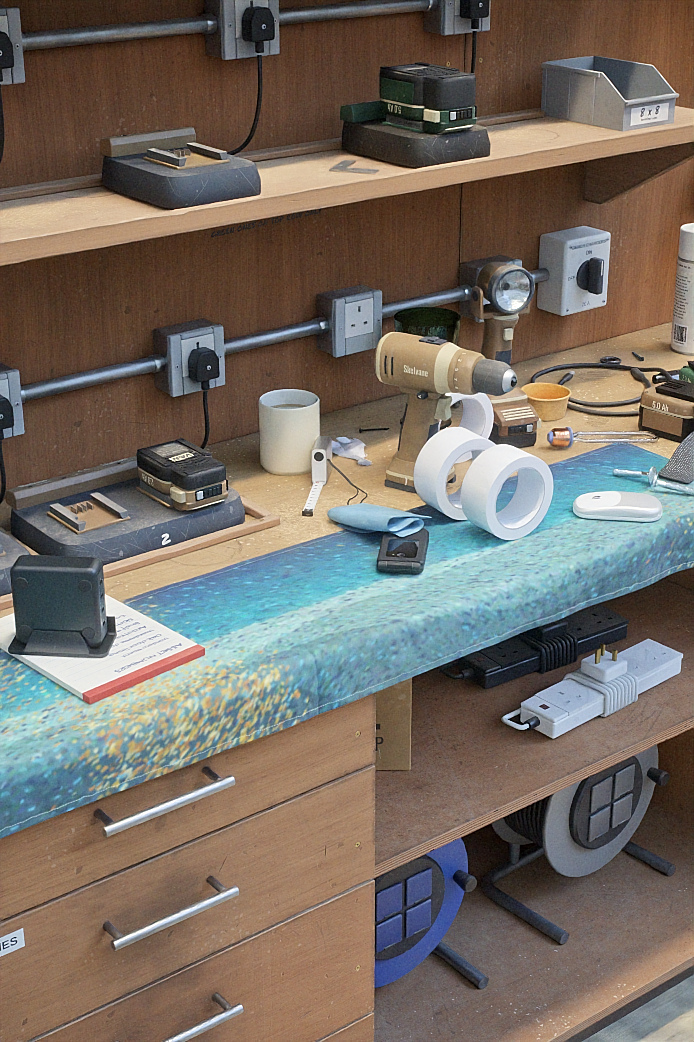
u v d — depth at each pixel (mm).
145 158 1922
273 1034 1920
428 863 2300
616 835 2582
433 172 2033
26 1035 1684
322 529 2028
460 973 2451
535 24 2405
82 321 2099
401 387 2100
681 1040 2489
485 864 2700
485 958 2483
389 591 1869
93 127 2019
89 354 2121
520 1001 2394
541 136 2255
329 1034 1987
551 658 2400
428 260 2426
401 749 2157
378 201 2332
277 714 1709
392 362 2083
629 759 2539
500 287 2228
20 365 2065
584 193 2574
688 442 2206
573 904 2602
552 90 2373
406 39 2269
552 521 2045
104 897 1688
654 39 2565
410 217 2378
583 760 2194
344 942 1944
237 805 1762
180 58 2062
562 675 2405
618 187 2513
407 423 2118
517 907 2567
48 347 2081
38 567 1684
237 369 2276
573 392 2487
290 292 2289
